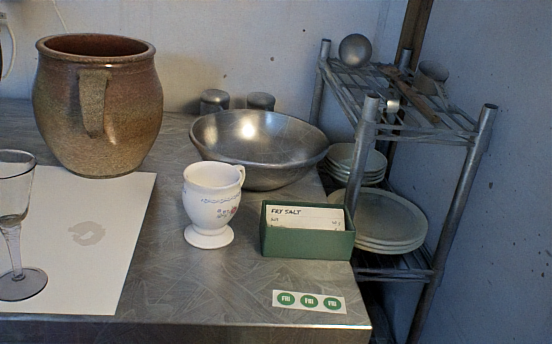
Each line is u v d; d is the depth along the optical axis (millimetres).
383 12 1168
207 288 642
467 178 849
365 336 619
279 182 836
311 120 1236
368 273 1447
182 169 940
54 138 797
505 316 773
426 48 1142
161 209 802
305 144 981
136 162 880
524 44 771
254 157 1004
